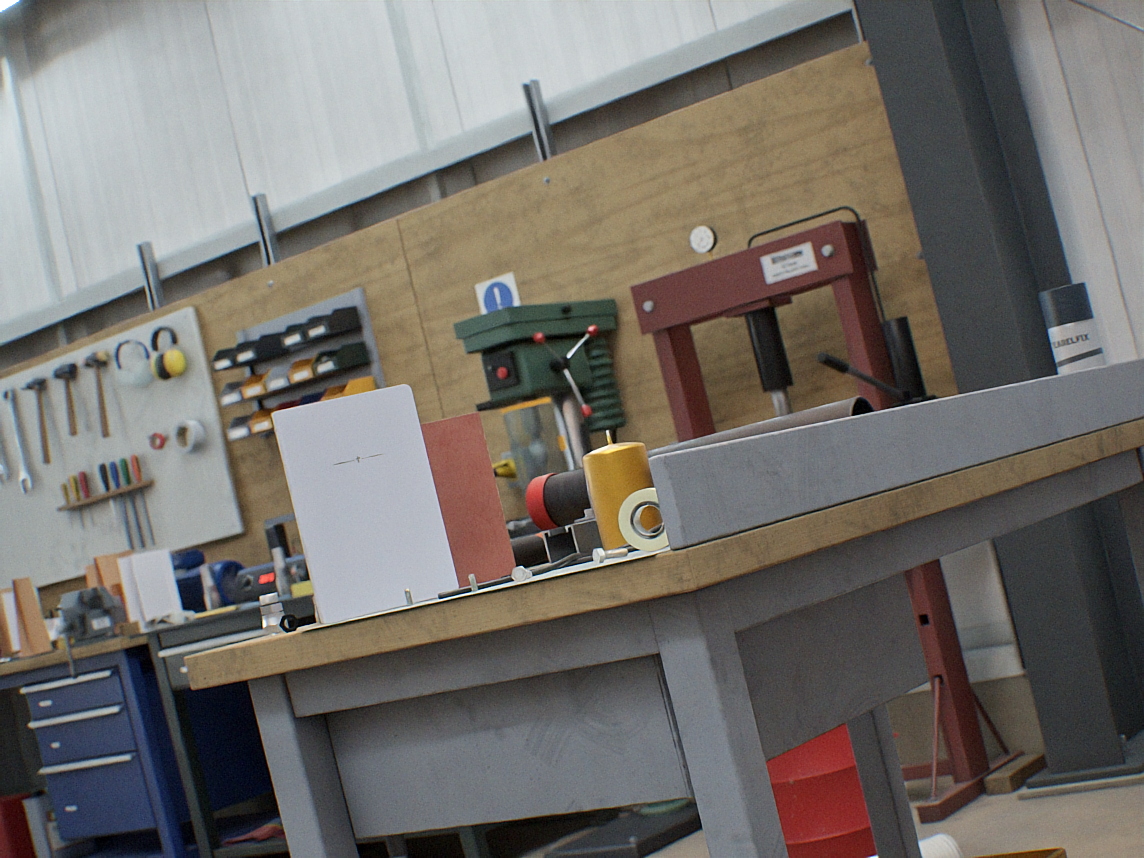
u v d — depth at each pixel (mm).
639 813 5476
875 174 5198
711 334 5541
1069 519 4823
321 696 1890
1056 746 4624
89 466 7074
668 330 5195
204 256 6758
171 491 6833
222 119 6923
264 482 6611
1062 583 4579
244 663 1883
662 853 5097
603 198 5707
